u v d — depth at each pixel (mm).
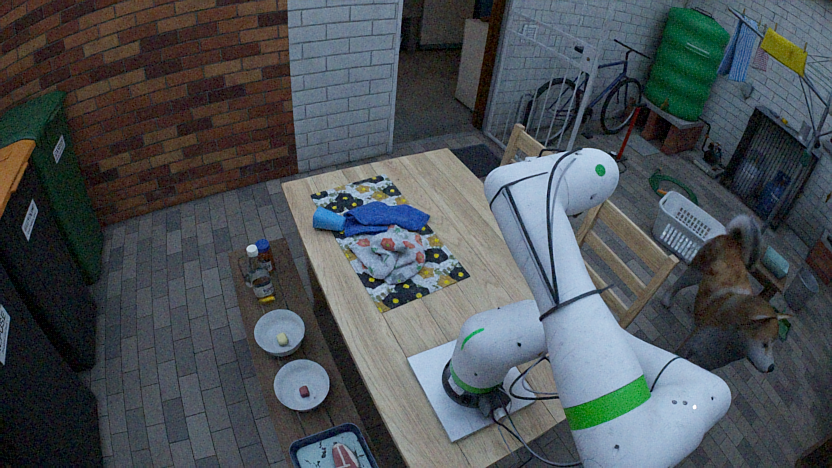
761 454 1343
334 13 2094
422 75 4328
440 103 3792
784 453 1306
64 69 1417
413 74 4328
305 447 1014
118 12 1432
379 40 2352
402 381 947
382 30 2312
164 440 1299
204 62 1901
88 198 1855
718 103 3514
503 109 3260
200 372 1575
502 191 583
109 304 1735
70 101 1550
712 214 2946
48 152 1301
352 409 1126
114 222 2175
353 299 1119
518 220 566
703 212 2470
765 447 1369
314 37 2140
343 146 2771
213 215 2342
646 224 2710
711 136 3728
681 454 404
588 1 2844
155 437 1297
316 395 1140
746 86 3054
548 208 520
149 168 2115
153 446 1264
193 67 1889
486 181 624
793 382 1665
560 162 597
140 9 1498
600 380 443
